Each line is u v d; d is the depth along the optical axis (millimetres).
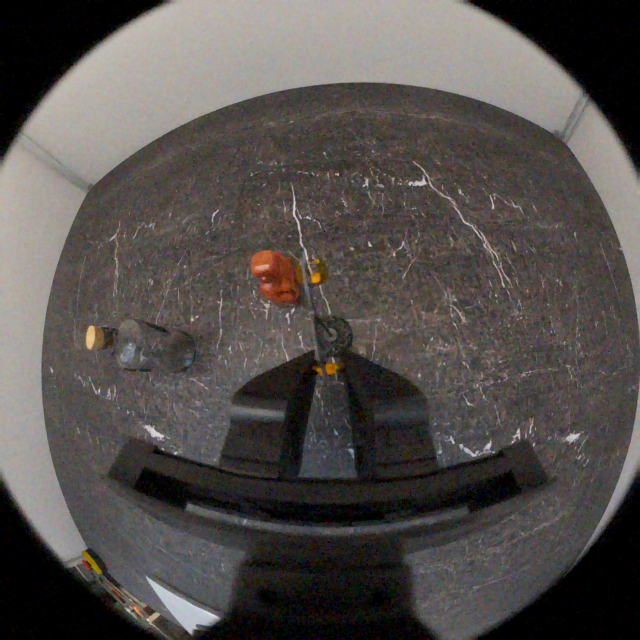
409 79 216
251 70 214
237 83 239
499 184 171
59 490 206
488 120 192
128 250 243
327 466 154
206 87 231
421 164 190
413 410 66
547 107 114
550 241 149
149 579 123
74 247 315
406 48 148
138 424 189
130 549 156
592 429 97
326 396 165
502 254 159
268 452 61
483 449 134
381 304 171
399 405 68
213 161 244
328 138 216
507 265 157
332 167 205
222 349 186
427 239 174
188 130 293
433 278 167
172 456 59
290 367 104
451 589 91
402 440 63
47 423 251
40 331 292
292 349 176
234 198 218
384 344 165
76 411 219
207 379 184
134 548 156
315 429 162
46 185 210
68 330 256
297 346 176
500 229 163
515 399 136
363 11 85
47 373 269
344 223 189
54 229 299
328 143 214
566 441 109
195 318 197
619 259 109
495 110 195
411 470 53
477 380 147
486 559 95
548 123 151
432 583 102
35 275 261
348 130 215
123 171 326
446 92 216
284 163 217
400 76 214
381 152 200
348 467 152
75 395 225
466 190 176
